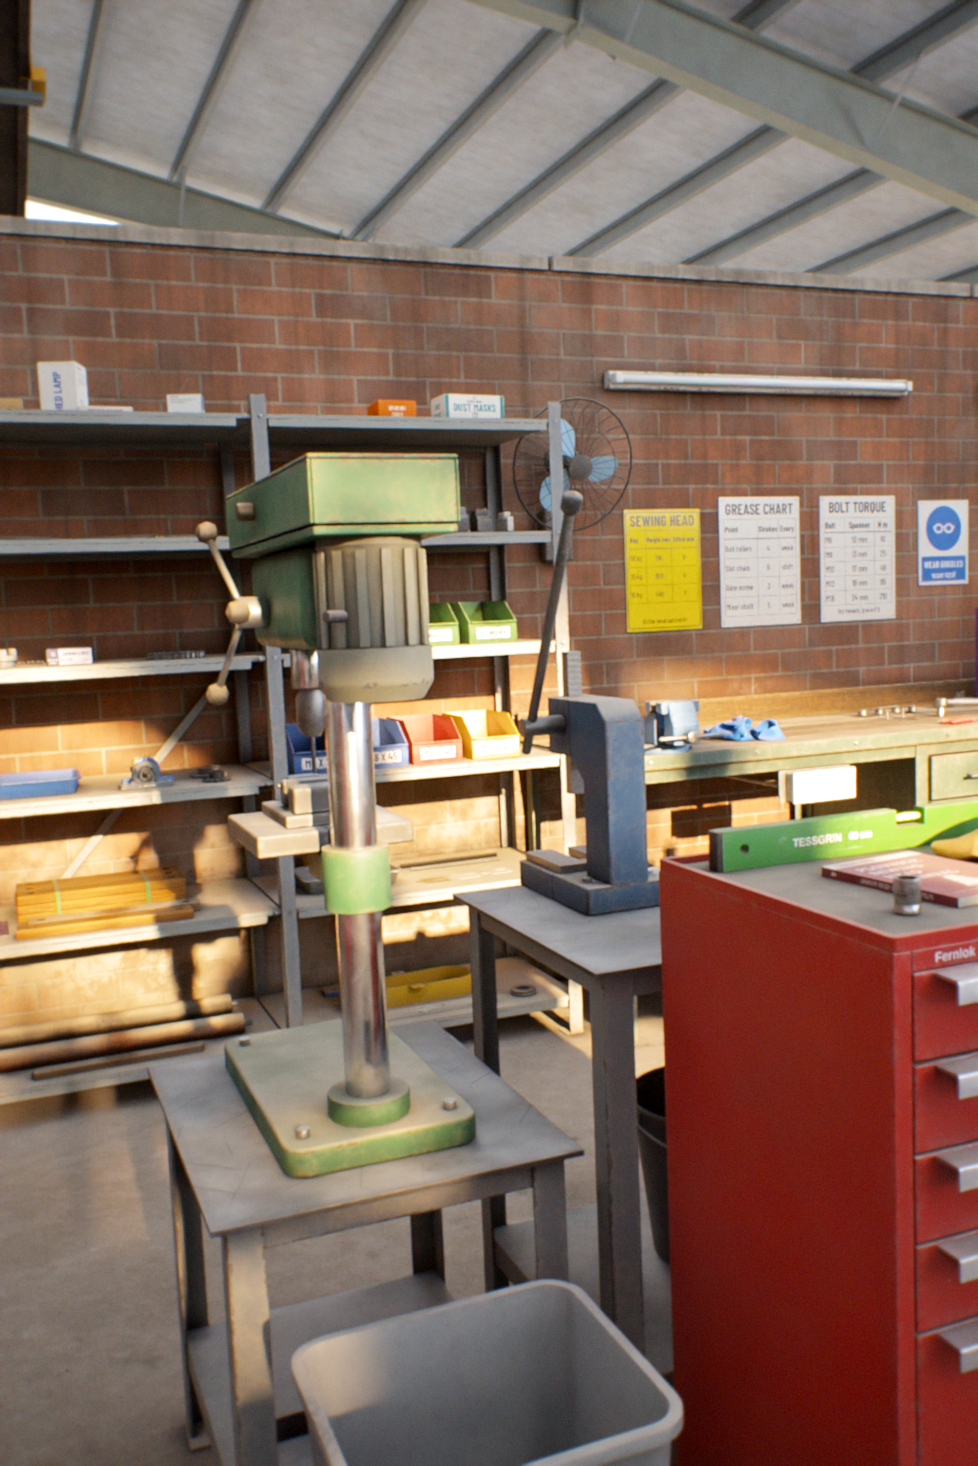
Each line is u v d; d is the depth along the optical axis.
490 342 4.129
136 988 3.877
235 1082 1.905
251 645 3.920
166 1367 2.235
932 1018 1.250
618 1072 1.710
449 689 4.177
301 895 3.667
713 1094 1.564
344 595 1.446
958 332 4.831
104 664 3.270
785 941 1.392
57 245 3.617
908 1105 1.248
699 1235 1.625
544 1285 1.472
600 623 4.365
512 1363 1.461
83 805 3.277
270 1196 1.549
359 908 1.624
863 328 4.668
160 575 3.800
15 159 5.569
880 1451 1.309
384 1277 2.503
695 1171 1.621
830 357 4.625
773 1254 1.466
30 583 3.665
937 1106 1.262
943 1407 1.298
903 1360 1.273
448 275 4.057
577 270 4.207
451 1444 1.436
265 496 1.585
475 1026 2.172
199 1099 1.872
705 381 4.356
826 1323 1.379
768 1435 1.509
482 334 4.117
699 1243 1.627
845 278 4.603
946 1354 1.293
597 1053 1.724
